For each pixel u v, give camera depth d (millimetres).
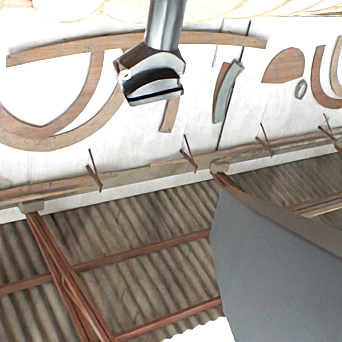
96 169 7447
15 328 6081
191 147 8286
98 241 7317
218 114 8112
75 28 6094
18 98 6180
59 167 7066
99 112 6909
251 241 71
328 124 9724
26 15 5695
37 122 6499
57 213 7464
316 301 57
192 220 8149
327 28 8523
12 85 6049
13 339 6007
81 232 7345
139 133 7524
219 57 7573
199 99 7811
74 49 6116
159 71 402
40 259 6836
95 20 6178
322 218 9145
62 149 6932
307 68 8797
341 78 9476
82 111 6778
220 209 86
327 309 55
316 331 57
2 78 5936
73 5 2470
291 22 7993
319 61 8838
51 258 6674
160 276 7249
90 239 7356
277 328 64
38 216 6926
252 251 71
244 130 8774
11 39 5748
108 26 6315
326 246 57
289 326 62
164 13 380
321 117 9797
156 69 400
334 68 9133
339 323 53
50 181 6986
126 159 7660
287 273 62
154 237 7703
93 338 6028
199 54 7336
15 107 6222
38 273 6714
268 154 9427
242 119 8593
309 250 58
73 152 7058
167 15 380
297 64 8575
